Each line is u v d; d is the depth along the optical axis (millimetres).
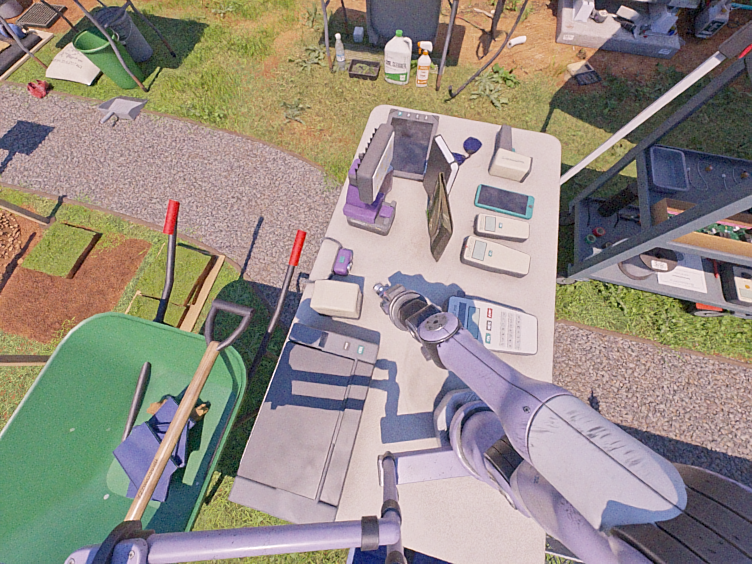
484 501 463
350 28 2108
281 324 1305
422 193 682
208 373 679
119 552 190
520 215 646
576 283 1337
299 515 405
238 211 1539
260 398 1198
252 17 2146
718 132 1717
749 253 829
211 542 205
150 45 2052
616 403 1186
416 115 756
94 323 752
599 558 153
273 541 210
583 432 139
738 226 868
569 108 1792
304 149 1690
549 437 146
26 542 686
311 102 1831
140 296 1318
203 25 2133
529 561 435
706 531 96
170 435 616
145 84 1902
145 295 1330
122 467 766
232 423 657
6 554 661
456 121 766
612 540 117
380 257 622
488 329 516
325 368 471
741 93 1838
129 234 1489
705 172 957
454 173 531
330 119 1776
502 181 694
